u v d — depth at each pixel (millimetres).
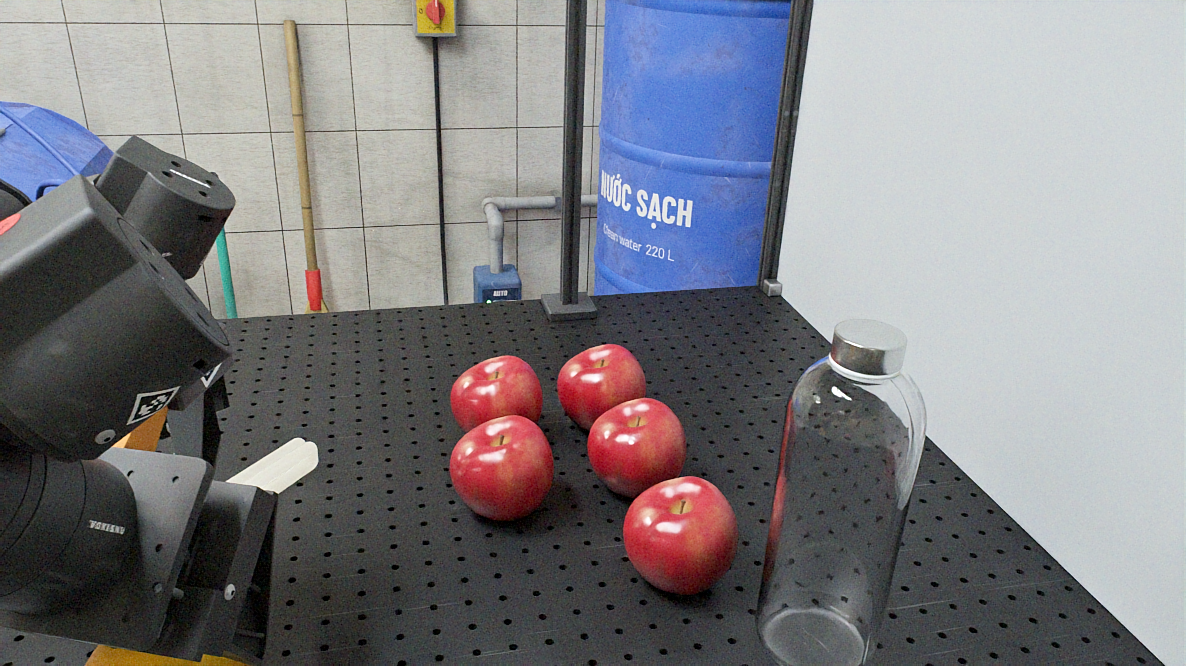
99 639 336
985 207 799
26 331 269
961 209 832
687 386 986
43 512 306
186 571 360
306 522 755
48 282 267
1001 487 805
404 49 2199
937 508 804
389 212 2364
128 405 288
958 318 848
